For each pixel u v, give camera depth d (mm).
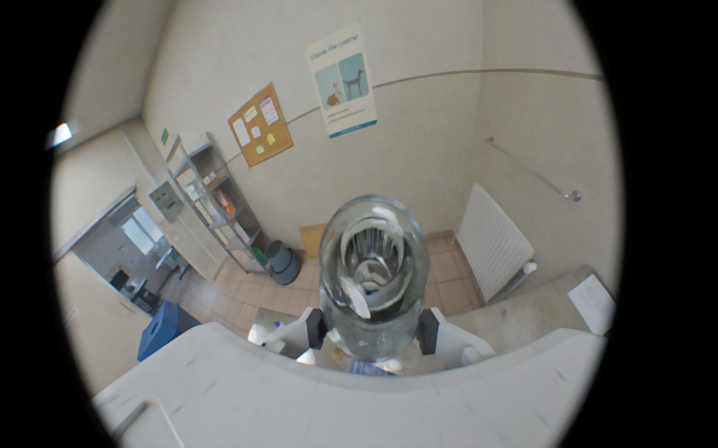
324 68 768
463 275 1034
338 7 551
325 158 1145
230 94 890
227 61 739
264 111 957
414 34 565
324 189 1324
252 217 1673
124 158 804
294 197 1435
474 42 473
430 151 951
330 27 622
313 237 1694
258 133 1068
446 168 992
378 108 866
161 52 588
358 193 1291
